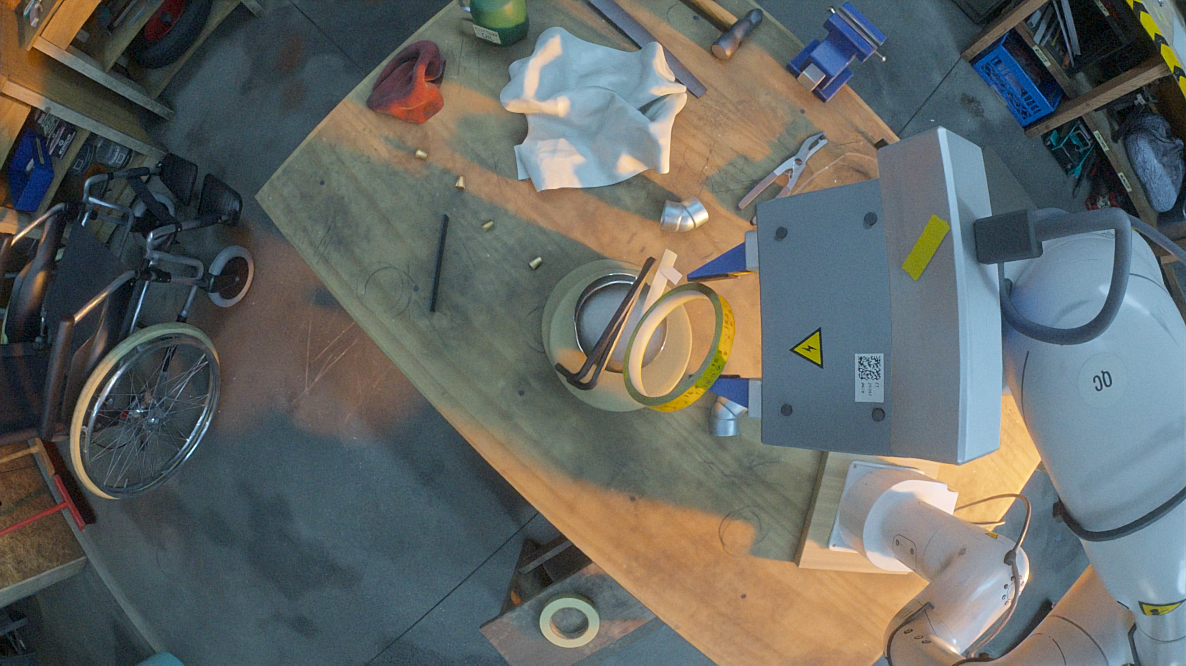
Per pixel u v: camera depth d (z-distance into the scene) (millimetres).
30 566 1032
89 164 1340
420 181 647
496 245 644
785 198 248
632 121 567
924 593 382
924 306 118
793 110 652
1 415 669
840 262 226
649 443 636
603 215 646
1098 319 94
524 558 1261
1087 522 115
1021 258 100
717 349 293
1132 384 97
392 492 1423
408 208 646
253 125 1464
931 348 116
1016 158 1466
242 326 1439
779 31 657
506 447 635
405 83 629
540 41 601
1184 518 79
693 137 650
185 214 1453
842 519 597
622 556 630
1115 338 101
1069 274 116
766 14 658
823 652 624
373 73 654
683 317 566
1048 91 1403
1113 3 781
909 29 1482
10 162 933
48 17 678
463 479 1425
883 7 1484
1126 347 98
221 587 1405
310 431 1428
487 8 572
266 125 1464
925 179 116
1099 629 163
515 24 610
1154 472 91
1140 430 95
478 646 1404
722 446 636
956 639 330
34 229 1031
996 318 114
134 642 1387
